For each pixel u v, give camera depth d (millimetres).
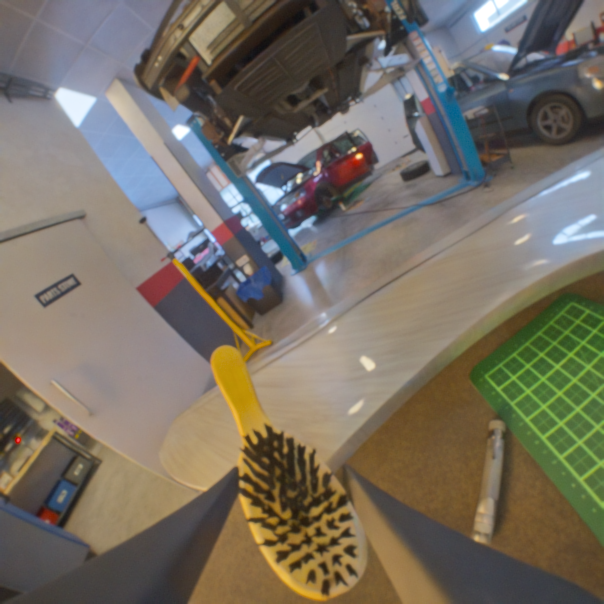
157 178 5747
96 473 2167
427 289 225
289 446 123
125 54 1632
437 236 2022
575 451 115
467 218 1917
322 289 2631
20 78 893
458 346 153
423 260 295
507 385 208
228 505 82
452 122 2040
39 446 1760
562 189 192
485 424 197
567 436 128
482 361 253
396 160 7421
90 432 878
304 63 1117
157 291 1948
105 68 1613
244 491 97
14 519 706
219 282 2729
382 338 213
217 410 298
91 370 1062
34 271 936
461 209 2113
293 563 69
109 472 2014
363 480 89
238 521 257
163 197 7588
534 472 130
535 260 148
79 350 1045
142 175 4873
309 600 137
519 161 2070
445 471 187
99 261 1431
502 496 134
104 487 1794
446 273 224
